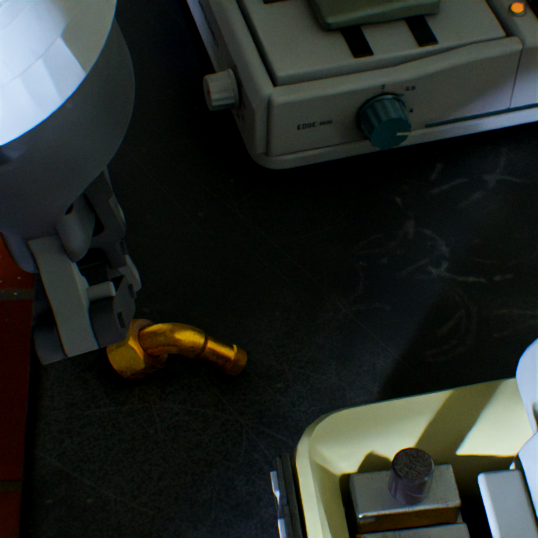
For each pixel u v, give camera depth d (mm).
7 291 1657
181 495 573
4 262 1684
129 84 367
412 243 675
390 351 630
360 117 670
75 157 351
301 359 624
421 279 660
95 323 387
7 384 1567
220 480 579
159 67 746
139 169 695
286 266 660
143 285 646
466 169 711
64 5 293
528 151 723
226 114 726
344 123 675
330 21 668
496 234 683
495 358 632
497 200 698
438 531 480
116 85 354
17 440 1519
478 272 666
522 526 439
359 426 509
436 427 507
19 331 1617
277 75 656
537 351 480
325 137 678
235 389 610
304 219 680
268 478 582
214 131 717
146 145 707
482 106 699
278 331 633
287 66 659
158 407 601
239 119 692
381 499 487
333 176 701
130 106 370
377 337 635
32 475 577
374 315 644
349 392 614
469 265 668
